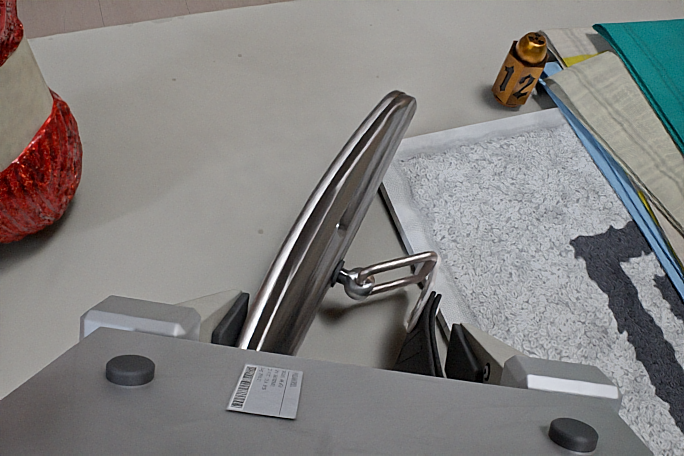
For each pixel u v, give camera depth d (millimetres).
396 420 73
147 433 62
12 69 128
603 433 76
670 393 164
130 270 167
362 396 78
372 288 154
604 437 75
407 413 75
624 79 214
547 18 253
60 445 57
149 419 64
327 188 153
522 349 166
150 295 164
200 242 175
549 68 226
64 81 199
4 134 132
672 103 207
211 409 69
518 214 190
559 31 235
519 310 172
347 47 226
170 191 182
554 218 191
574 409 83
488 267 178
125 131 192
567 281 179
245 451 61
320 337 164
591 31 237
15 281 161
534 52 198
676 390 165
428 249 178
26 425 59
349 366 88
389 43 230
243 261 173
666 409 162
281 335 136
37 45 206
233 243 176
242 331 133
